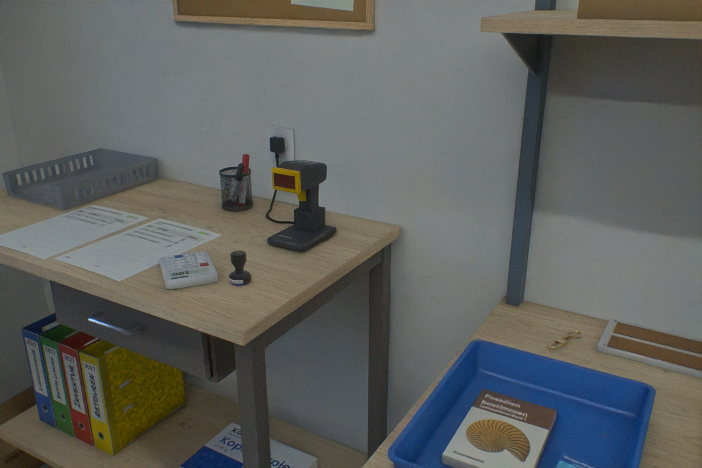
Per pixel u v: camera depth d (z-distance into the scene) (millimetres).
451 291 1582
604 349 1272
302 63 1596
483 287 1533
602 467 975
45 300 2533
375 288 1607
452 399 1110
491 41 1343
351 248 1454
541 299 1467
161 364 1952
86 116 2074
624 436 1040
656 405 1120
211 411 2045
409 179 1544
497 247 1482
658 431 1056
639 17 952
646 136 1249
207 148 1848
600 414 1092
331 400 1911
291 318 1269
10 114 2274
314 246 1465
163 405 1994
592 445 1020
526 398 1132
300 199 1463
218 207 1714
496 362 1189
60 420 1946
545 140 1350
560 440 1030
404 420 1081
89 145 2112
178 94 1840
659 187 1266
